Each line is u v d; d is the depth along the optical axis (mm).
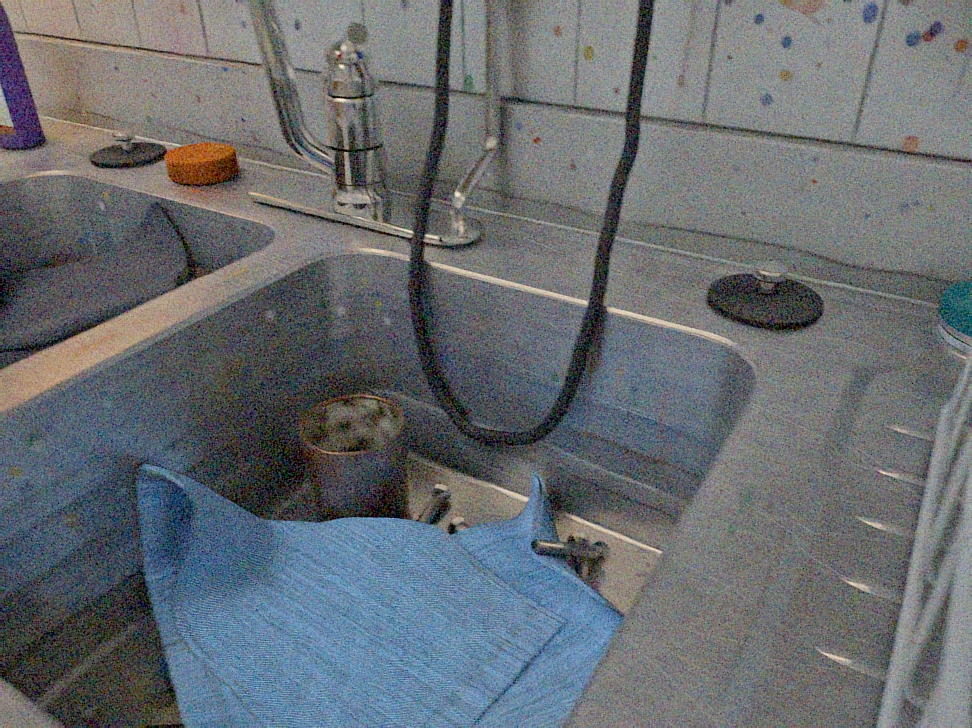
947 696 172
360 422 651
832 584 344
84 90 961
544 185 685
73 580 510
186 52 860
